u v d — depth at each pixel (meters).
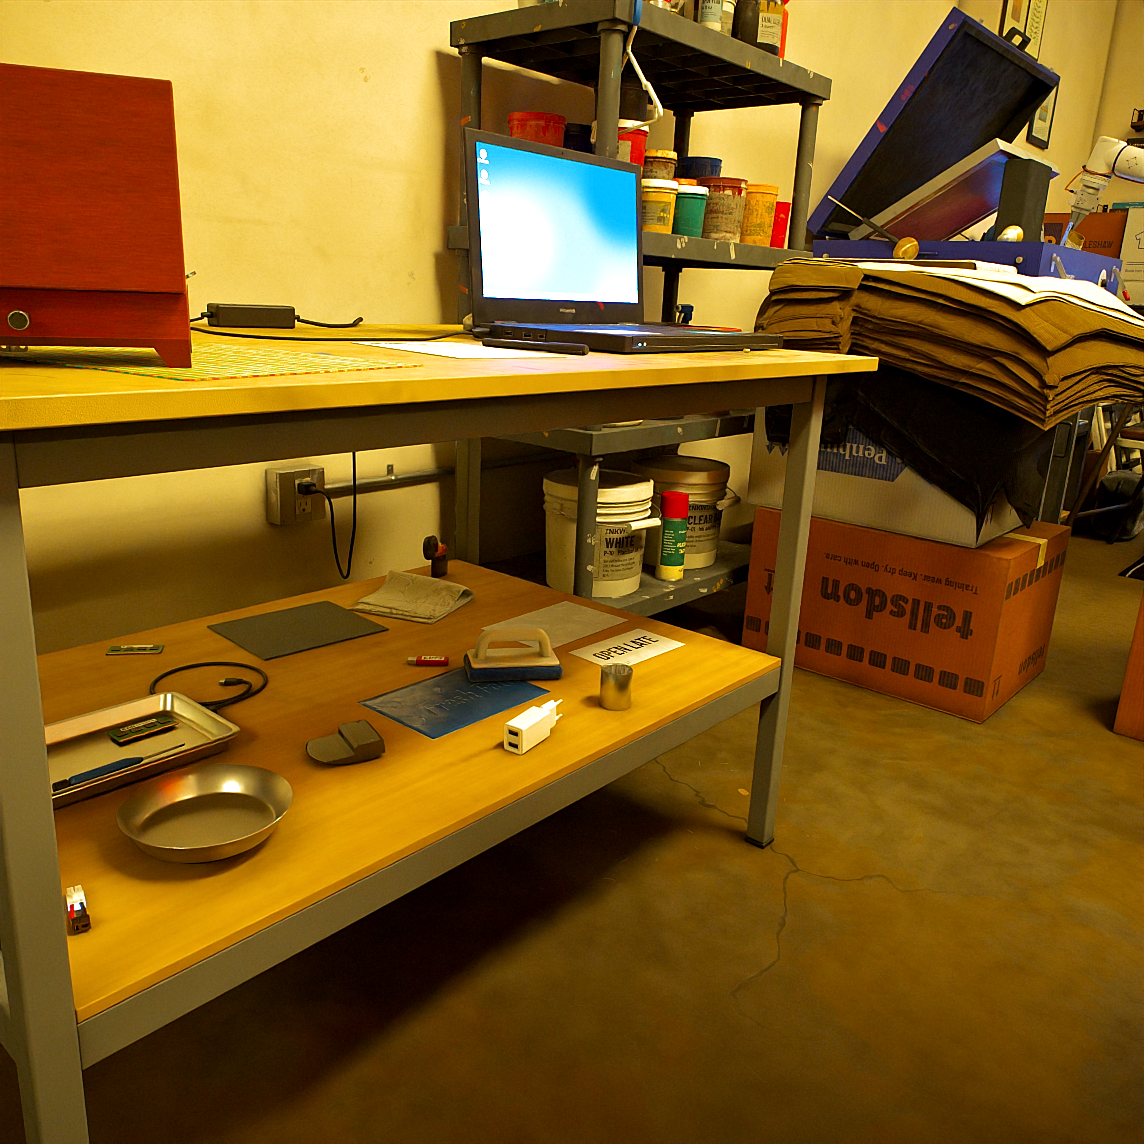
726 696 1.307
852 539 2.096
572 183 1.405
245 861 0.859
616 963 1.223
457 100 2.028
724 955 1.248
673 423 2.055
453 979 1.181
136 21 1.525
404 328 1.518
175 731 1.091
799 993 1.187
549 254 1.384
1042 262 2.708
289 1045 1.067
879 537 2.055
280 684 1.235
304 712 1.159
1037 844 1.546
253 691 1.199
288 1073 1.030
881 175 3.175
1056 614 2.733
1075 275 2.972
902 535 2.038
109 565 1.677
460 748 1.088
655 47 1.959
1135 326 1.873
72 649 1.314
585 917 1.310
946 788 1.711
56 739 1.049
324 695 1.209
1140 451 4.245
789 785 1.694
